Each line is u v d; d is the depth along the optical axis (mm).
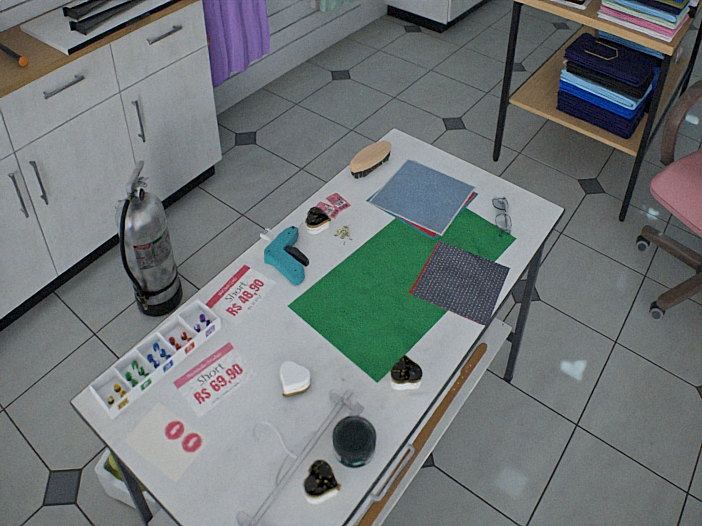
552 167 2935
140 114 2291
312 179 2830
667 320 2237
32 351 2086
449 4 3829
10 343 2107
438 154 1813
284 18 3361
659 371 2066
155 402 1187
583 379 2046
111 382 1213
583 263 2457
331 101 3339
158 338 1290
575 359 2108
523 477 1790
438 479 1787
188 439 1129
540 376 2057
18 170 1933
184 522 1014
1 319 2129
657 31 2194
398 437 1145
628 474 1788
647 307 2284
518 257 1502
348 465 1091
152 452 1107
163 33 2242
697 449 1843
